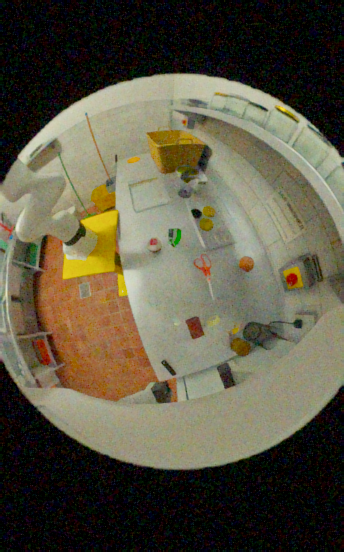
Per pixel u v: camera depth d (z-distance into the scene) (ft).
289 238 1.066
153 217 1.844
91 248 1.526
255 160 0.975
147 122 1.935
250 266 1.537
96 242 1.584
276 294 1.458
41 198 0.450
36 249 3.522
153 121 1.951
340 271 0.421
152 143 1.511
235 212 1.895
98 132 1.535
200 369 1.389
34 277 3.962
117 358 3.751
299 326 0.920
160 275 1.651
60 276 4.232
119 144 2.563
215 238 1.763
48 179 0.417
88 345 3.717
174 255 1.726
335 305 0.479
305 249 0.873
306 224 0.759
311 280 0.784
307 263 0.821
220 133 1.120
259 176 1.091
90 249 1.518
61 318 3.798
